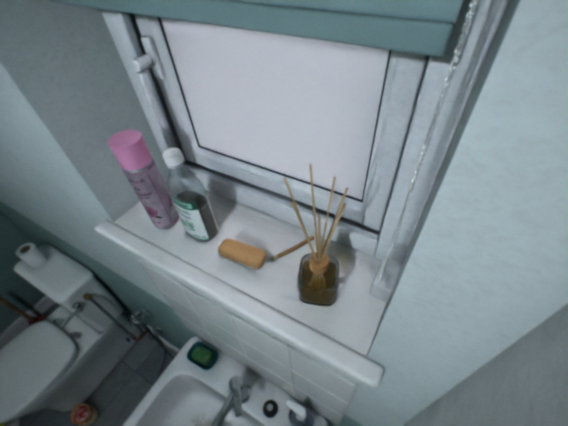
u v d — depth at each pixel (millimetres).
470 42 296
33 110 488
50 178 709
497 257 226
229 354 1022
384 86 399
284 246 619
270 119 540
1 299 1741
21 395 1344
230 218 678
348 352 472
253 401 958
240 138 613
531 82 148
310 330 499
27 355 1462
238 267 588
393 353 417
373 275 564
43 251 1482
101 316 1516
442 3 220
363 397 616
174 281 745
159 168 749
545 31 134
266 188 653
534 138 163
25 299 1975
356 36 260
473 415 304
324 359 472
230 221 672
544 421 197
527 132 163
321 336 491
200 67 542
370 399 602
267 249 615
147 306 1288
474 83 319
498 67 151
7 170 892
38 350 1476
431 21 229
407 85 371
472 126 175
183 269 590
